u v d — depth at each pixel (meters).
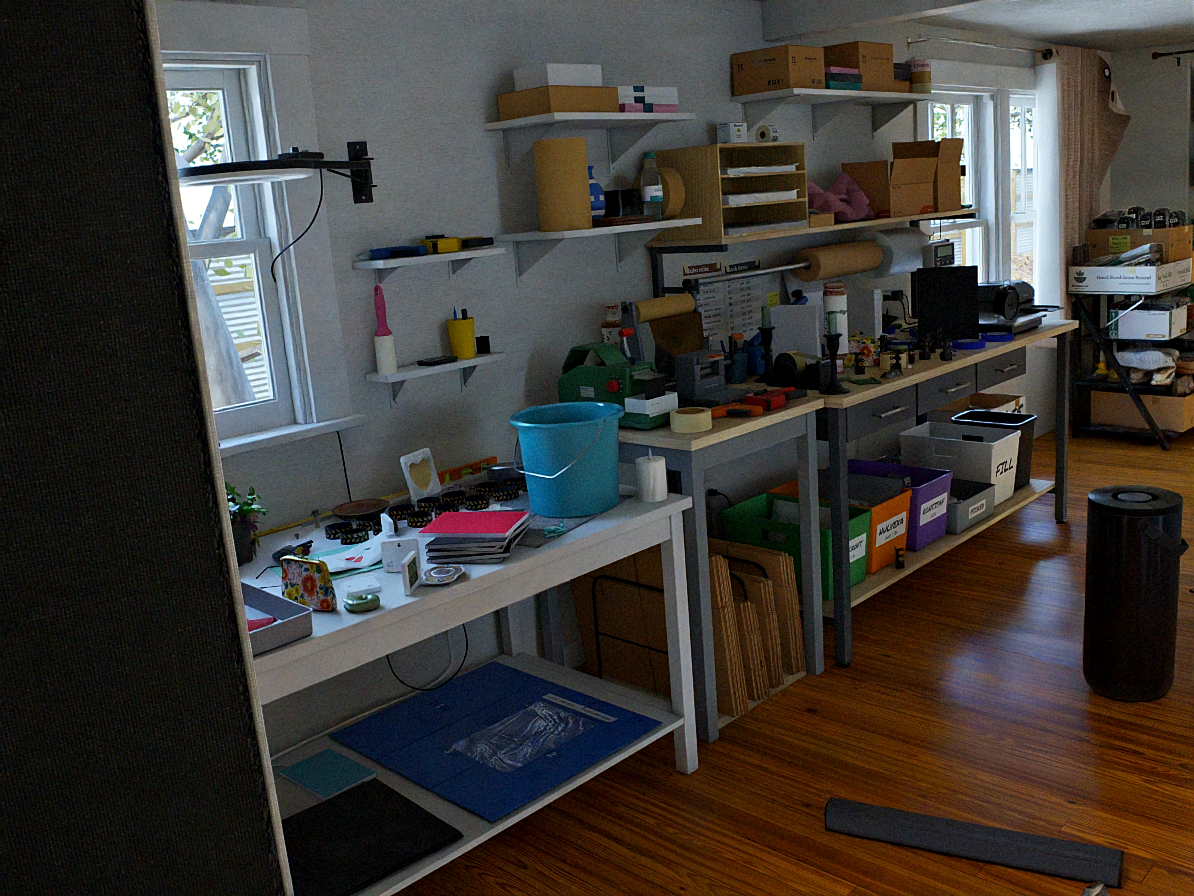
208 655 0.171
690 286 3.546
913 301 4.922
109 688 0.164
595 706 2.922
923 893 2.307
